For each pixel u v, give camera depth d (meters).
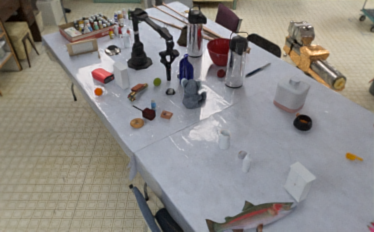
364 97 3.436
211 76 2.391
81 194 2.448
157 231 1.405
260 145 1.844
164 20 3.149
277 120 2.014
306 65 3.432
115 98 2.172
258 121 2.005
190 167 1.712
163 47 2.727
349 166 1.729
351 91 3.518
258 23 4.848
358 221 1.475
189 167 1.712
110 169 2.639
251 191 1.597
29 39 3.804
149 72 2.425
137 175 2.594
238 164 1.732
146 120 2.001
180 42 2.750
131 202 2.398
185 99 2.070
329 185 1.629
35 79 3.637
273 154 1.791
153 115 1.992
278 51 2.681
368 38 4.502
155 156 1.771
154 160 1.748
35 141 2.879
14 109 3.223
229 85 2.265
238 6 5.356
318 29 4.709
